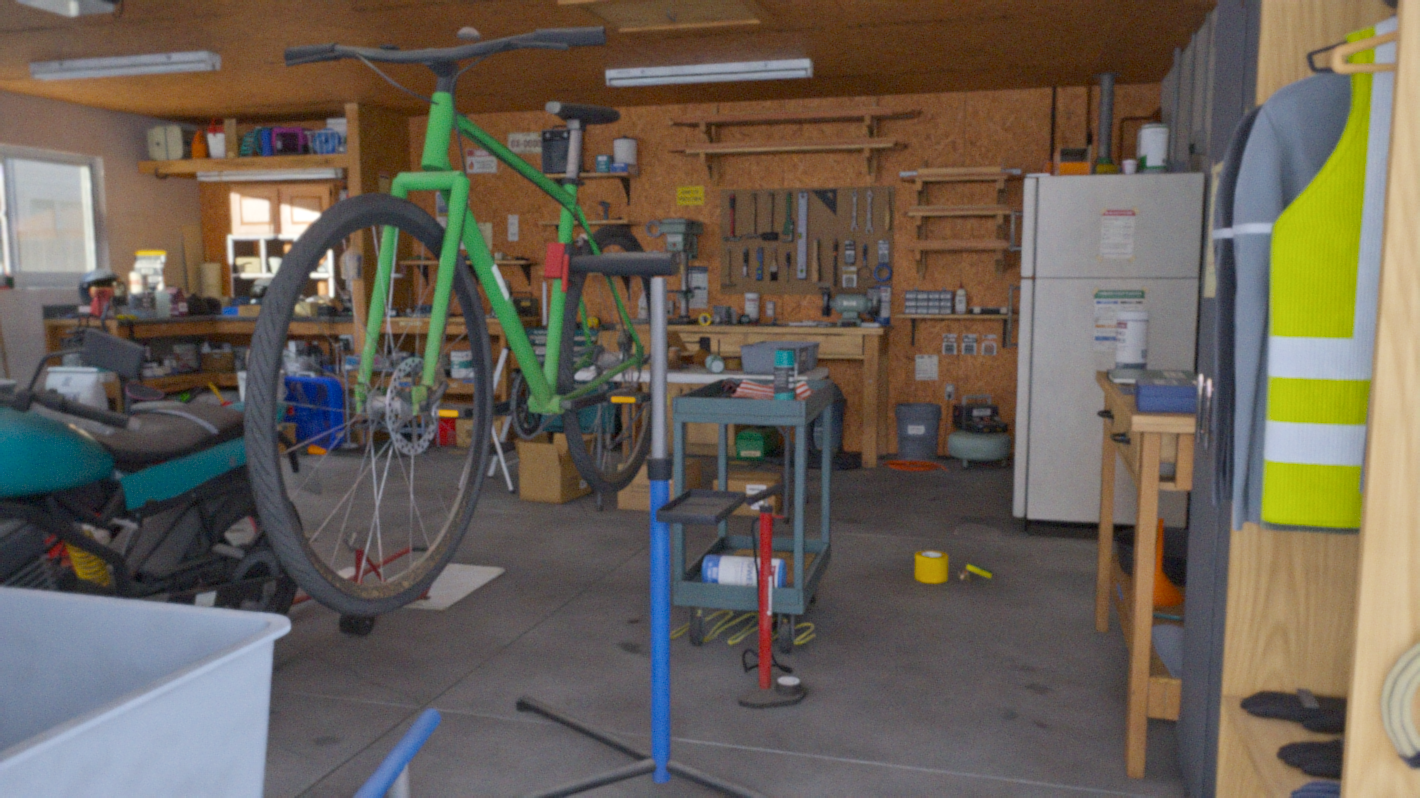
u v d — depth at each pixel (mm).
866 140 7049
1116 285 4925
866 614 3961
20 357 7346
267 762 2751
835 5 4901
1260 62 1717
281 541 1527
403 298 8301
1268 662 1814
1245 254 1535
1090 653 3552
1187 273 4838
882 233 7389
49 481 2388
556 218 8055
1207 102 5072
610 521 5467
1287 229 1393
